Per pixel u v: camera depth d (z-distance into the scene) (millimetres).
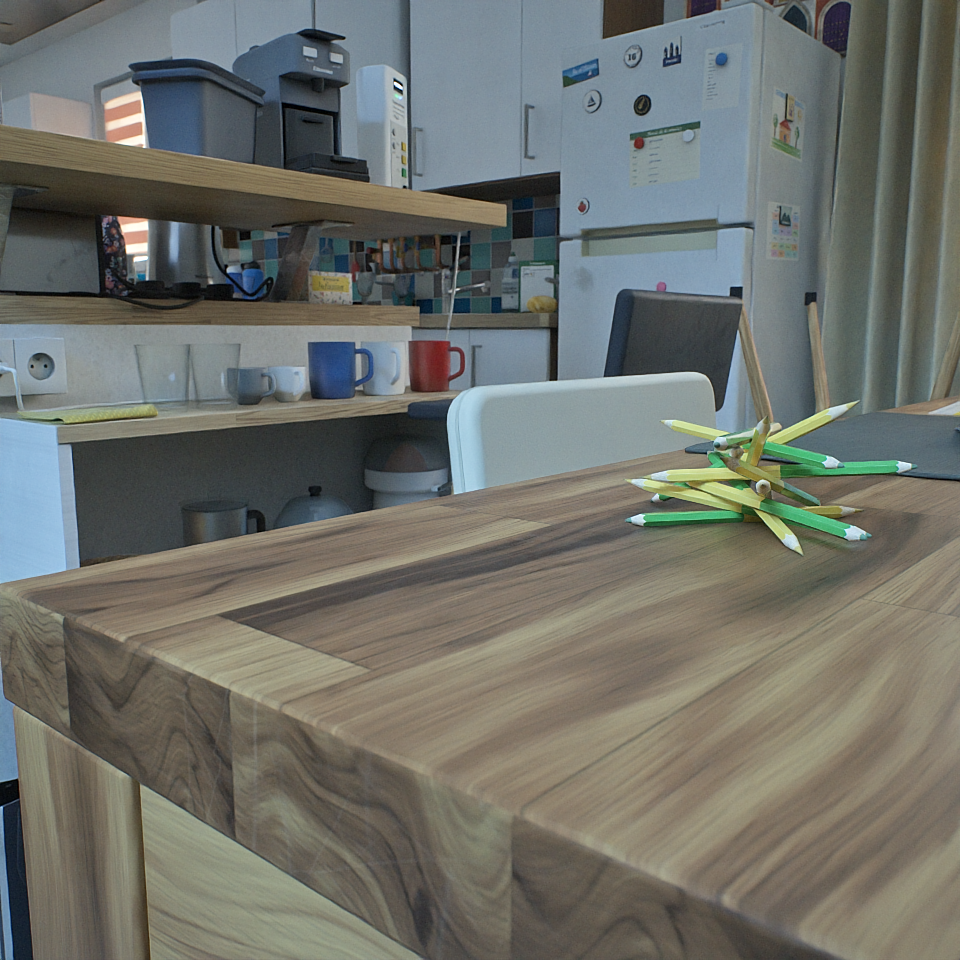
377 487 1712
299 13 3534
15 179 1164
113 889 300
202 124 1297
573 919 168
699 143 2239
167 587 327
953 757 196
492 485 761
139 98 5000
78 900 320
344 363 1547
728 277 2231
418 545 390
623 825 169
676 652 260
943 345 2285
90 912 314
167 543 1532
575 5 2730
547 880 171
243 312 1597
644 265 2378
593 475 579
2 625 330
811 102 2403
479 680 240
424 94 3163
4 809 1174
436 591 322
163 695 258
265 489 1670
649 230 2399
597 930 164
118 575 343
